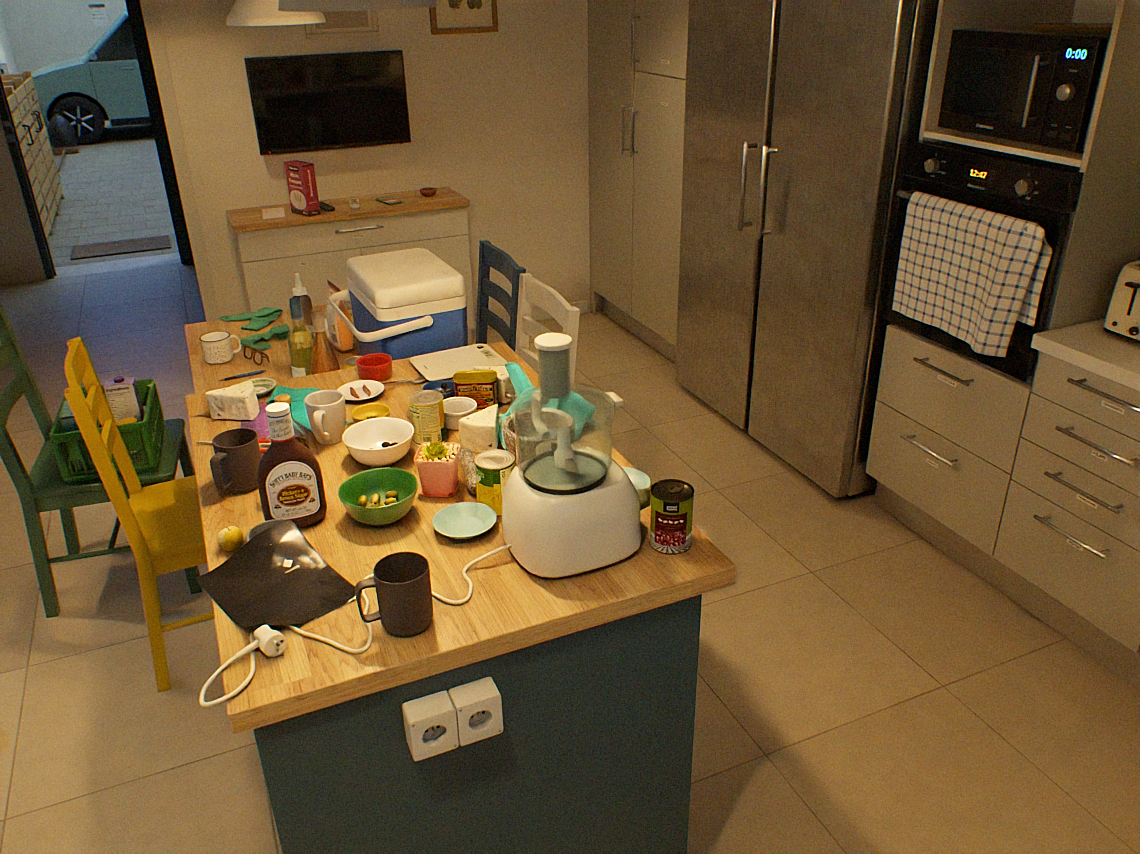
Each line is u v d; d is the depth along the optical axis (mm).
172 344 5065
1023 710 2463
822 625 2798
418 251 2695
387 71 4340
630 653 1553
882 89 2765
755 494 3503
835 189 3051
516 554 1549
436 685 1406
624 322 5141
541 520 1475
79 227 7536
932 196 2677
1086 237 2424
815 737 2391
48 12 13138
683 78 3952
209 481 1842
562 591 1493
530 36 4618
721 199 3701
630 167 4568
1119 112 2285
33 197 6047
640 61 4267
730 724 2438
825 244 3154
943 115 2724
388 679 1344
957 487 2924
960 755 2327
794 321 3406
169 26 3968
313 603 1474
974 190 2599
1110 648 2585
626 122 4514
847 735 2395
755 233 3528
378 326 2430
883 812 2174
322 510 1682
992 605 2870
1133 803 2183
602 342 4971
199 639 2792
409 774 1459
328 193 4528
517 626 1415
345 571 1554
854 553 3139
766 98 3301
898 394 3093
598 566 1529
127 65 11194
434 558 1584
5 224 5997
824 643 2723
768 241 3459
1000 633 2749
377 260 2617
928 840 2102
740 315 3739
